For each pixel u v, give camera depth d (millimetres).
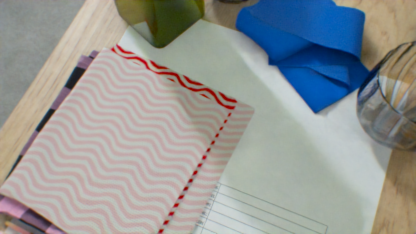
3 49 1521
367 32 441
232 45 439
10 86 1459
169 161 379
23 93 1447
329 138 394
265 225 363
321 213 366
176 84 412
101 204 365
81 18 458
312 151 389
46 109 415
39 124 400
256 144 393
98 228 356
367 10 453
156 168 377
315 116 404
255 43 439
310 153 388
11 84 1462
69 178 376
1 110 1423
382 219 364
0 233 361
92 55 433
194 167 378
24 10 1589
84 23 456
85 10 463
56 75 430
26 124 409
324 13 424
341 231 360
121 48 435
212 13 457
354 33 407
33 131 406
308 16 432
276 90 416
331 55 423
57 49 443
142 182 372
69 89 415
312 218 365
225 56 434
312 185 376
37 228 351
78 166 380
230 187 377
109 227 357
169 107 402
